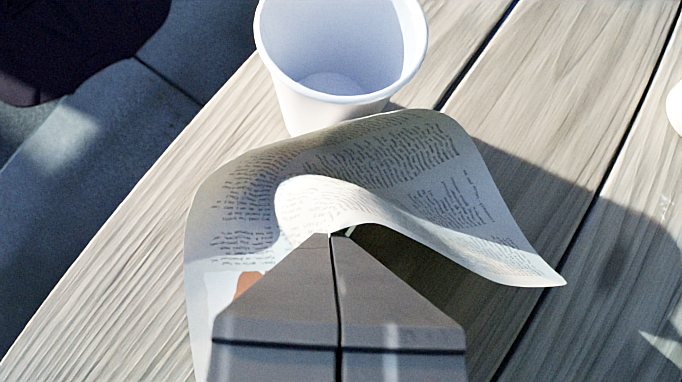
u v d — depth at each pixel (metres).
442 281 0.340
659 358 0.340
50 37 1.286
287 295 0.118
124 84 1.276
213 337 0.099
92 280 0.317
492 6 0.407
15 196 1.166
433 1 0.402
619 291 0.351
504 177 0.366
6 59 1.258
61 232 1.156
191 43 1.326
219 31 1.344
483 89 0.384
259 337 0.100
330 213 0.203
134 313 0.314
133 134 1.241
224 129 0.354
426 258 0.344
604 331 0.342
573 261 0.354
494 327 0.335
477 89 0.383
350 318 0.107
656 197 0.375
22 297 1.103
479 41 0.396
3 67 1.249
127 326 0.312
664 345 0.343
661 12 0.431
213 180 0.314
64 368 0.299
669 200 0.376
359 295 0.122
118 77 1.279
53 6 1.316
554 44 0.403
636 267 0.357
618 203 0.370
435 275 0.341
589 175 0.374
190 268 0.319
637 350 0.340
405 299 0.121
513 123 0.378
